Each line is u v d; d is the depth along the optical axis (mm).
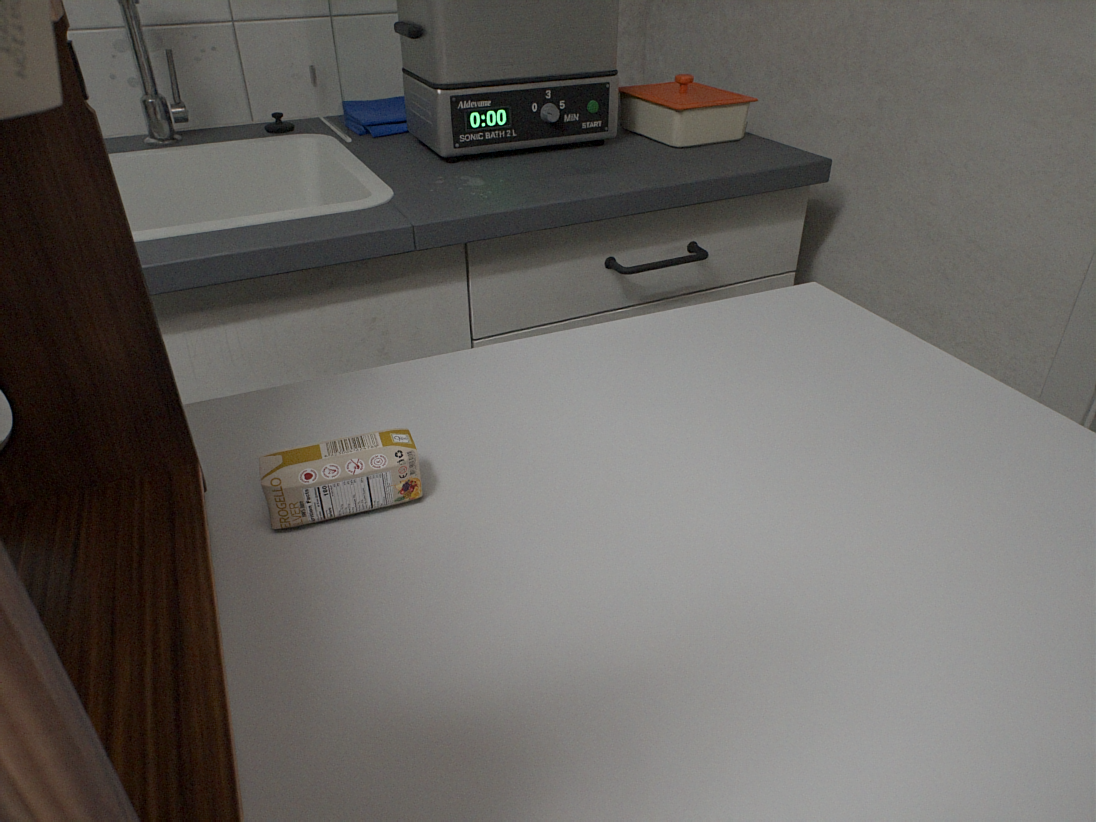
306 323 885
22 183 424
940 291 1054
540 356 728
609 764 375
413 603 465
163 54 1192
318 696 410
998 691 408
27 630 131
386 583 479
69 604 431
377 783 368
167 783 340
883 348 736
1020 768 371
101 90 1180
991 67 918
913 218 1065
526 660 428
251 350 872
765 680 416
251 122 1285
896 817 352
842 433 615
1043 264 918
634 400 660
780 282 1176
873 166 1105
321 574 486
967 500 542
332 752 382
